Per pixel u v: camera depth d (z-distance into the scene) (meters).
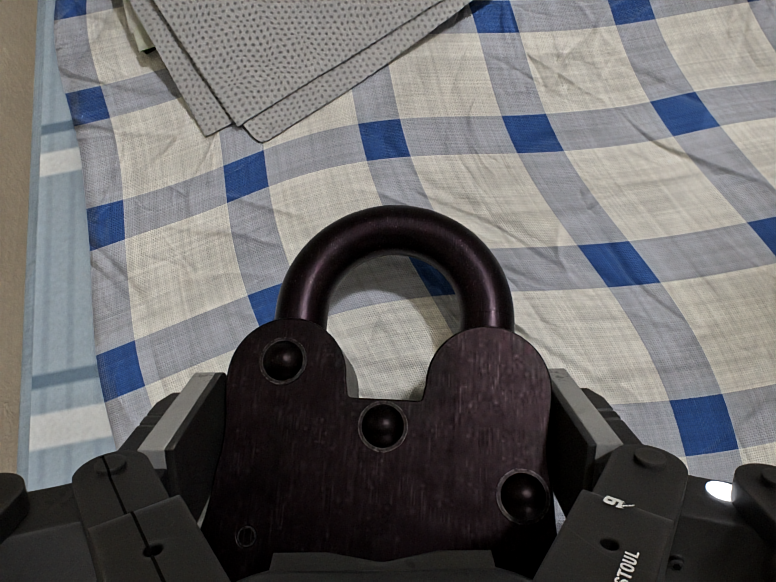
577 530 0.072
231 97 0.187
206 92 0.189
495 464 0.119
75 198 0.185
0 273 0.284
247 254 0.174
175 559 0.068
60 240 0.180
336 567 0.075
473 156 0.181
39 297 0.174
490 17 0.199
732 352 0.155
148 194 0.181
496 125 0.184
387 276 0.169
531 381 0.124
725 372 0.154
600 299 0.162
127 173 0.185
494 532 0.115
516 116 0.185
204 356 0.162
